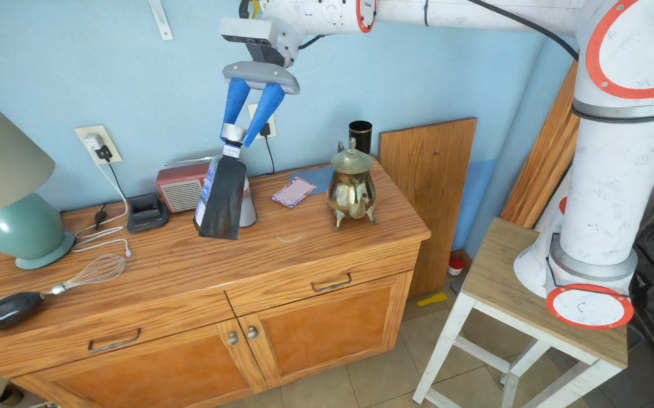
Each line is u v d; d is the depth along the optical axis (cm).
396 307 109.8
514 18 44.7
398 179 121.1
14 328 65.8
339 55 89.5
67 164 87.3
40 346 70.8
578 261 50.3
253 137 49.0
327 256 78.5
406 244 86.7
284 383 124.5
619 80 33.2
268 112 49.2
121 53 74.6
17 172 63.0
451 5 49.0
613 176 40.3
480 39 98.9
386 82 99.1
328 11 48.1
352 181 76.3
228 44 79.8
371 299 102.9
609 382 132.5
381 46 91.3
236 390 117.8
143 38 73.9
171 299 71.1
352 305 101.8
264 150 102.2
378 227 85.8
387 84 99.7
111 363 82.7
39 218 73.2
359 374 137.5
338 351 121.9
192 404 114.6
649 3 29.0
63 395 85.8
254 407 128.8
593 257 48.4
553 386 78.3
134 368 88.9
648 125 35.7
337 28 50.1
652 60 31.2
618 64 32.5
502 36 100.5
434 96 107.7
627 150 37.9
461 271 177.9
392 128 111.2
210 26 76.2
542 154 114.0
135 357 84.2
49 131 80.7
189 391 107.6
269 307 88.3
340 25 49.3
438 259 154.8
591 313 53.2
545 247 68.0
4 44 67.6
